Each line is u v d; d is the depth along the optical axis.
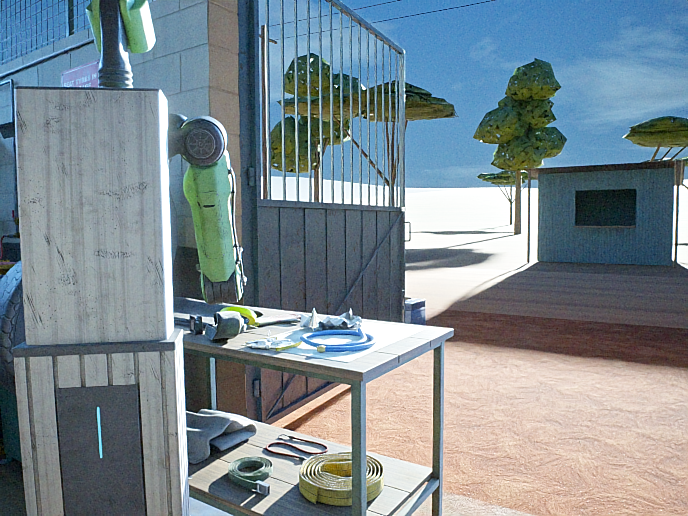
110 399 0.863
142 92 0.855
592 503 2.094
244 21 2.569
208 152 1.049
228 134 2.515
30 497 0.850
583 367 4.084
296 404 3.026
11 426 2.439
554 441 2.713
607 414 3.074
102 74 1.003
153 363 0.874
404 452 2.620
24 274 0.839
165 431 0.891
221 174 1.085
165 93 2.567
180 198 2.553
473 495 2.188
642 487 2.205
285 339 1.619
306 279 3.123
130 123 0.855
